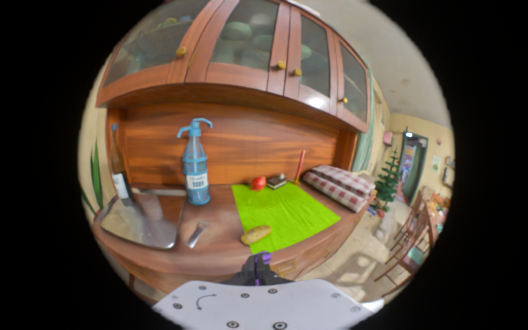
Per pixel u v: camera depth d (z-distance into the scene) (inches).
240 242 10.21
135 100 7.28
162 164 16.32
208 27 5.57
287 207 17.67
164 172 16.83
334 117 17.44
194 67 7.37
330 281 20.09
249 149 22.90
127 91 4.09
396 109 58.43
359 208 16.38
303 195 21.90
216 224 12.10
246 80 9.97
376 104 49.75
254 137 22.58
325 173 25.28
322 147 31.30
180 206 13.05
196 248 7.90
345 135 30.99
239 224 12.94
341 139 32.57
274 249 9.74
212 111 17.96
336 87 14.90
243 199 18.56
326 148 32.21
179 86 8.08
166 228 8.47
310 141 28.71
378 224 43.83
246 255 8.67
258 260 3.64
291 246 10.24
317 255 15.55
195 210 13.49
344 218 14.59
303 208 17.58
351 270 21.74
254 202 18.16
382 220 46.14
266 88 11.09
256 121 21.76
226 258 7.85
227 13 5.15
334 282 19.07
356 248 32.48
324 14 13.07
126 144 10.98
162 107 13.56
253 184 20.96
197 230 10.21
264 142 23.74
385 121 66.46
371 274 14.58
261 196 20.23
